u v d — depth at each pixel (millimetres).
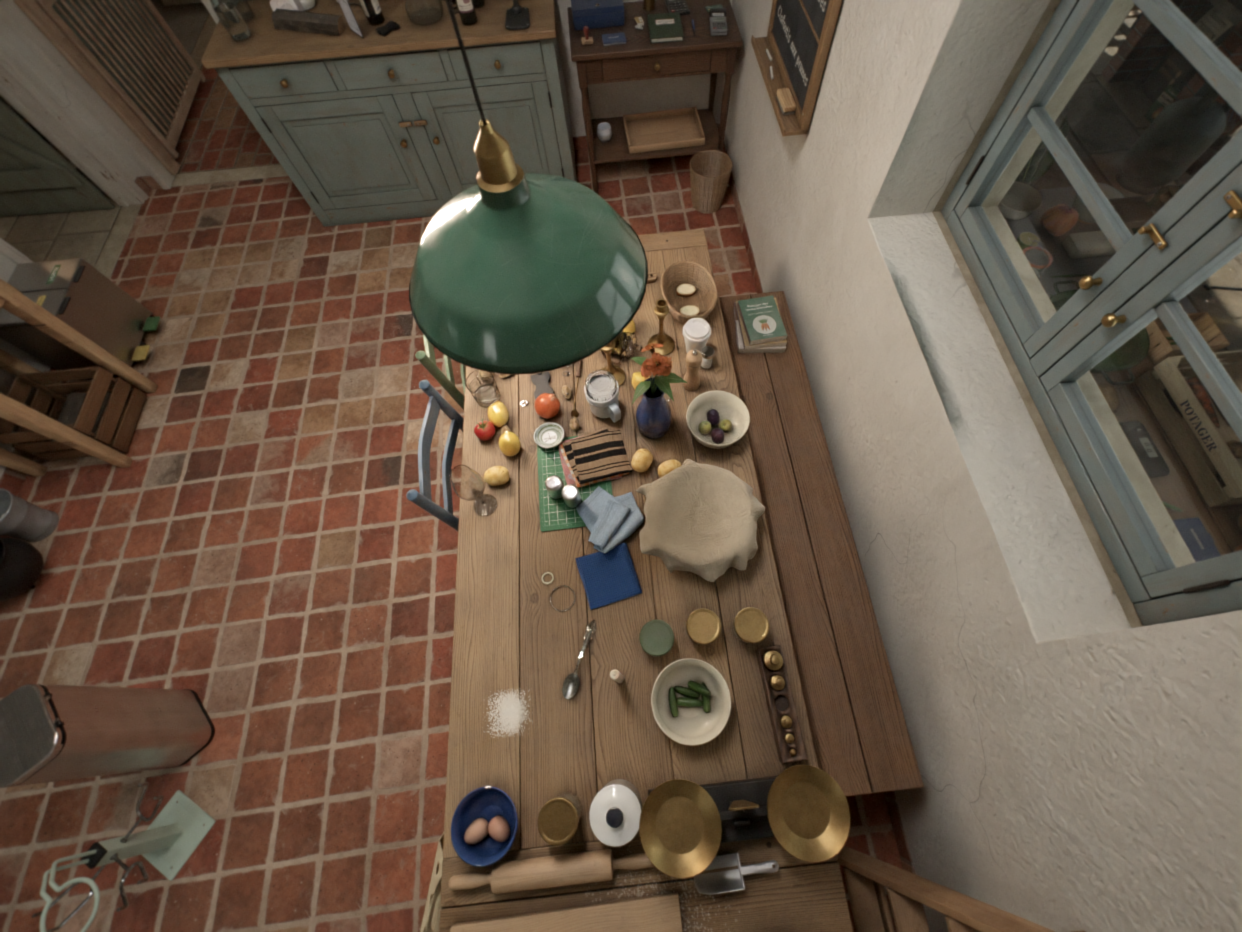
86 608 2246
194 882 1833
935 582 1420
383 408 2630
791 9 1928
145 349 2742
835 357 1926
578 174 3326
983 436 1269
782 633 1405
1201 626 751
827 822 1115
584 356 777
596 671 1378
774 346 2139
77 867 1860
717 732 1237
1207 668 748
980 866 1345
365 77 2486
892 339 1515
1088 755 971
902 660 1654
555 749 1304
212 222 3231
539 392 1733
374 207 3104
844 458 1934
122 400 2546
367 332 2837
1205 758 762
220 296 2974
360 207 3095
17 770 1464
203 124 3647
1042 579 1121
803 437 1996
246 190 3346
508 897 1183
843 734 1574
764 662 1331
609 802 1139
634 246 823
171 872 1842
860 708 1602
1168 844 833
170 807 1925
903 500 1544
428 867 1833
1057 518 1176
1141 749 862
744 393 2086
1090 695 951
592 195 810
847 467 1916
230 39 2410
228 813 1918
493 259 715
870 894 1574
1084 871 1008
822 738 1571
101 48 2986
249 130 3605
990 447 1256
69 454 2501
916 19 1250
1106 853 953
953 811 1446
